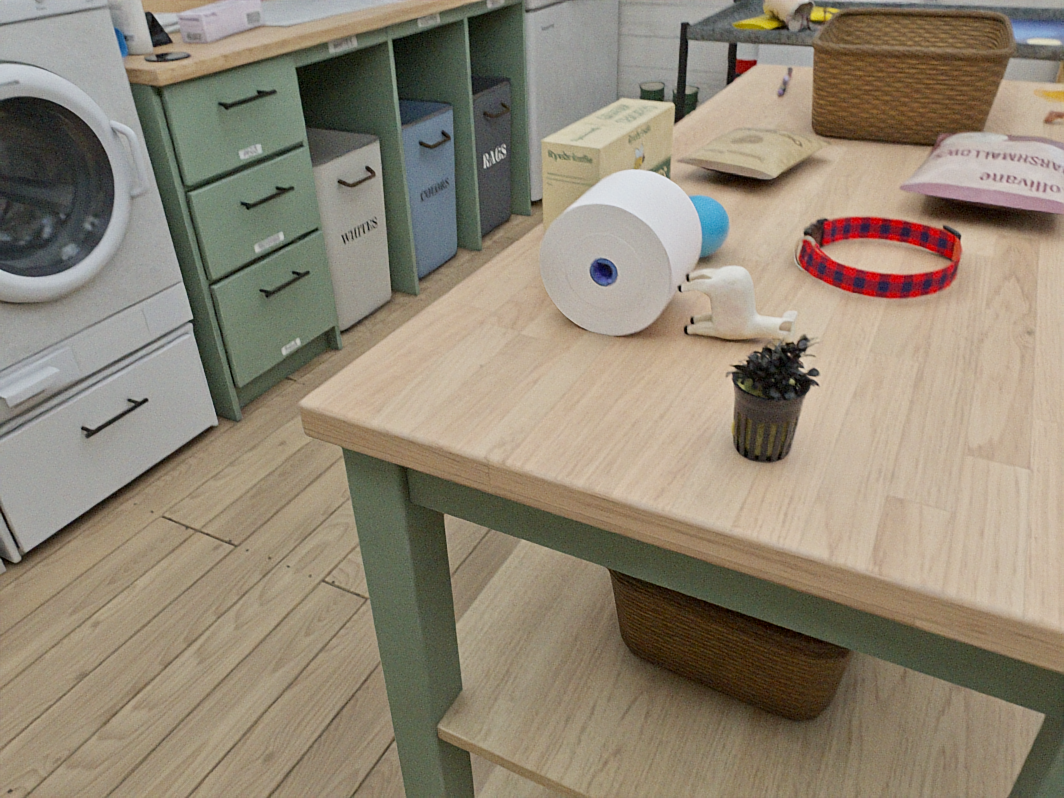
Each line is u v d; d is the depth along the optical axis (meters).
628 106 0.935
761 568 0.543
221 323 2.154
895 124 1.225
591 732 0.875
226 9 2.103
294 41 2.116
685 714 0.890
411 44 2.961
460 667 0.909
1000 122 1.324
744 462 0.601
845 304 0.807
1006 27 1.290
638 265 0.719
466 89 2.946
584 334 0.771
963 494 0.564
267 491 2.037
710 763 0.841
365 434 0.665
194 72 1.873
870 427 0.633
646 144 0.899
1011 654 0.487
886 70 1.185
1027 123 1.315
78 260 1.743
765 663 0.832
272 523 1.936
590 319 0.768
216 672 1.579
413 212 2.886
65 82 1.629
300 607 1.713
